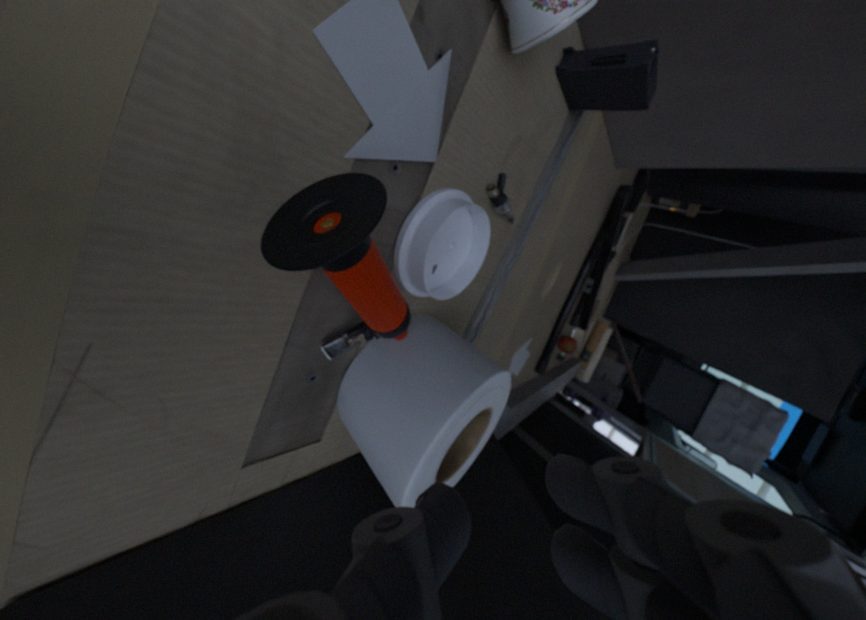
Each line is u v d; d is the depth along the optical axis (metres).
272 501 0.234
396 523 0.059
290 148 0.164
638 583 0.055
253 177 0.155
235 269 0.164
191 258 0.147
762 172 0.760
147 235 0.131
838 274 1.061
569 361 1.208
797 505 1.673
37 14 0.088
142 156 0.120
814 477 1.761
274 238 0.149
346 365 0.260
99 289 0.124
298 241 0.144
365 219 0.137
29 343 0.112
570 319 0.928
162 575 0.168
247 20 0.129
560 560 0.069
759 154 0.470
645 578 0.055
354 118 0.184
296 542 0.221
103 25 0.100
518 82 0.292
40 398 0.120
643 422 2.191
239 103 0.139
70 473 0.136
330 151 0.181
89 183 0.111
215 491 0.203
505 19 0.248
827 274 1.082
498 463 0.423
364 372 0.244
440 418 0.192
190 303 0.153
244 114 0.142
